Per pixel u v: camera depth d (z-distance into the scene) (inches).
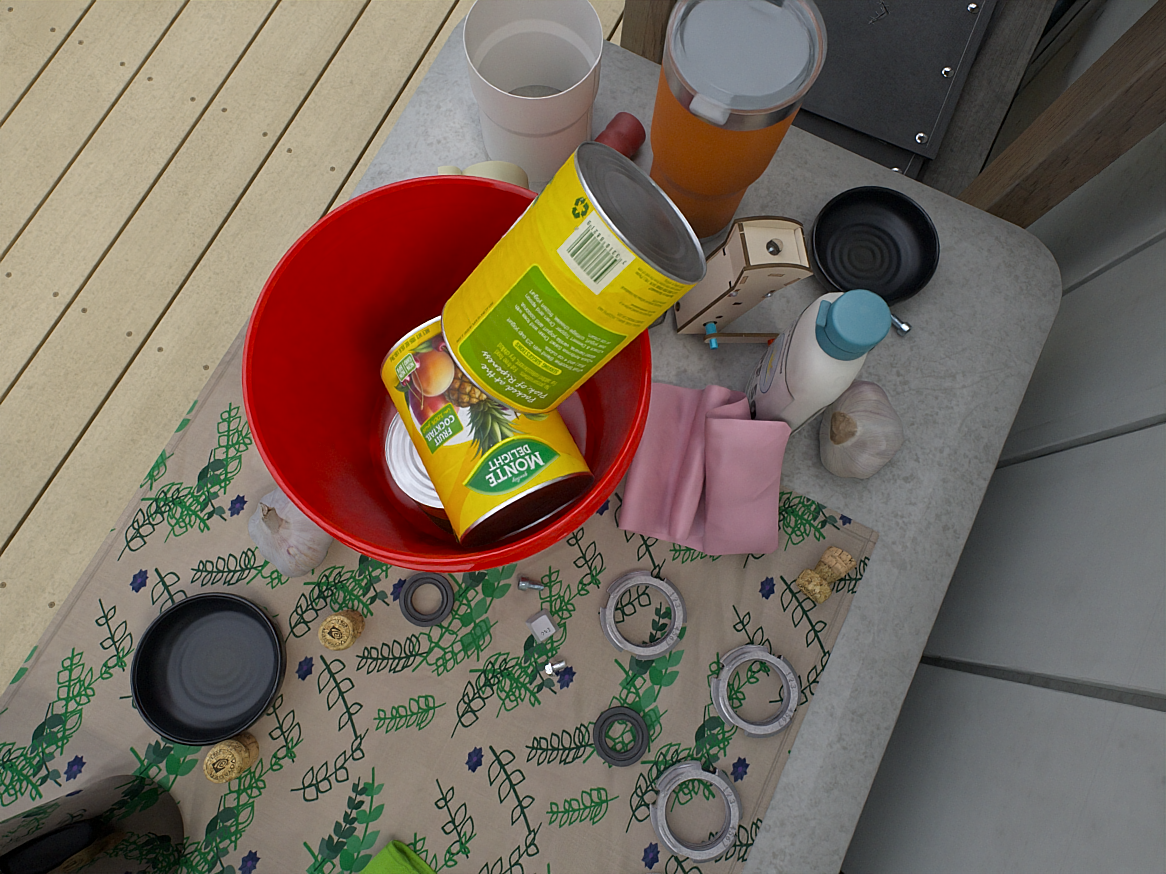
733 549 19.33
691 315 20.28
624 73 23.22
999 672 22.21
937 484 20.73
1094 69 24.26
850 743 19.38
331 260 15.13
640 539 20.16
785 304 21.68
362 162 47.38
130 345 44.57
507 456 13.15
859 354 14.94
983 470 21.09
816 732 19.30
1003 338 21.69
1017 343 21.77
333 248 14.91
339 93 48.32
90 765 18.71
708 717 19.28
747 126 15.86
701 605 19.85
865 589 20.08
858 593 20.05
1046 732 18.68
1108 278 26.49
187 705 18.80
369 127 47.89
